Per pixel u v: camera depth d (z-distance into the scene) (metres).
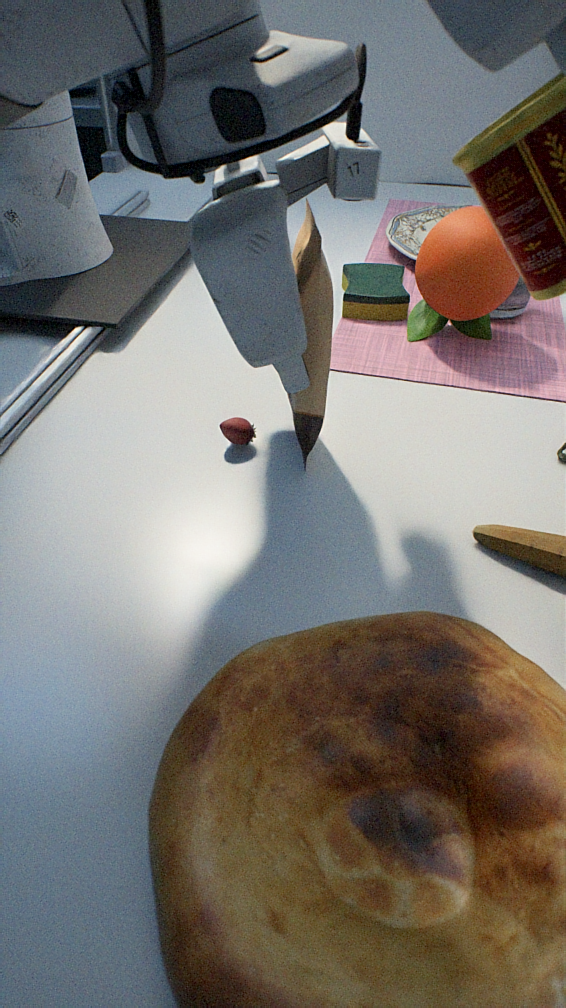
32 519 0.435
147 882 0.269
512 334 0.635
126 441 0.502
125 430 0.513
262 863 0.245
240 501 0.449
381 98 0.961
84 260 0.685
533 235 0.291
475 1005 0.204
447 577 0.397
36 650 0.355
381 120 0.980
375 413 0.533
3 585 0.391
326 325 0.396
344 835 0.266
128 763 0.307
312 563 0.405
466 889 0.251
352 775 0.281
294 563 0.405
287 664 0.310
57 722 0.323
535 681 0.295
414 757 0.288
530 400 0.549
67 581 0.393
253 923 0.224
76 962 0.248
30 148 0.605
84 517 0.437
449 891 0.251
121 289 0.655
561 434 0.511
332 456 0.489
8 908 0.261
